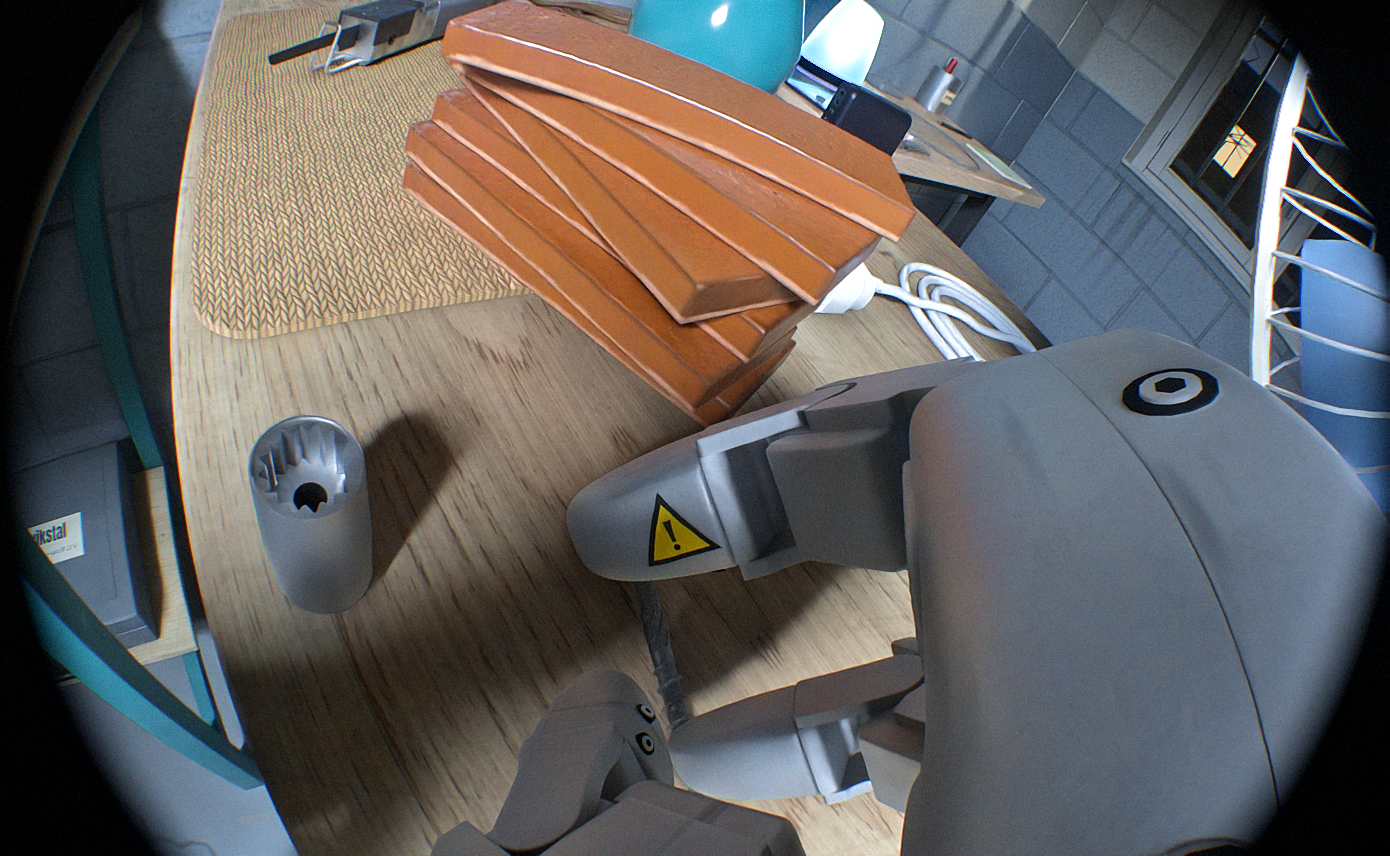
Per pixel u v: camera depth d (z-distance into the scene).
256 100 0.263
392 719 0.129
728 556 0.107
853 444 0.081
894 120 0.445
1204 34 1.140
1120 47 1.389
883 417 0.082
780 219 0.196
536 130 0.219
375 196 0.248
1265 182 0.121
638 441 0.225
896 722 0.101
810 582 0.215
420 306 0.220
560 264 0.222
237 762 0.547
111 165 0.423
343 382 0.186
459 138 0.244
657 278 0.192
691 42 0.405
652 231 0.190
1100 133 1.551
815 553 0.096
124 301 0.558
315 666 0.127
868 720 0.107
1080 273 1.742
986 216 1.949
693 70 0.230
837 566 0.225
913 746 0.094
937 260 0.494
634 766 0.077
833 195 0.218
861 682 0.115
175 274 0.176
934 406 0.060
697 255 0.191
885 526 0.081
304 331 0.191
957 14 1.082
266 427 0.162
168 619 0.598
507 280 0.247
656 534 0.108
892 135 0.455
